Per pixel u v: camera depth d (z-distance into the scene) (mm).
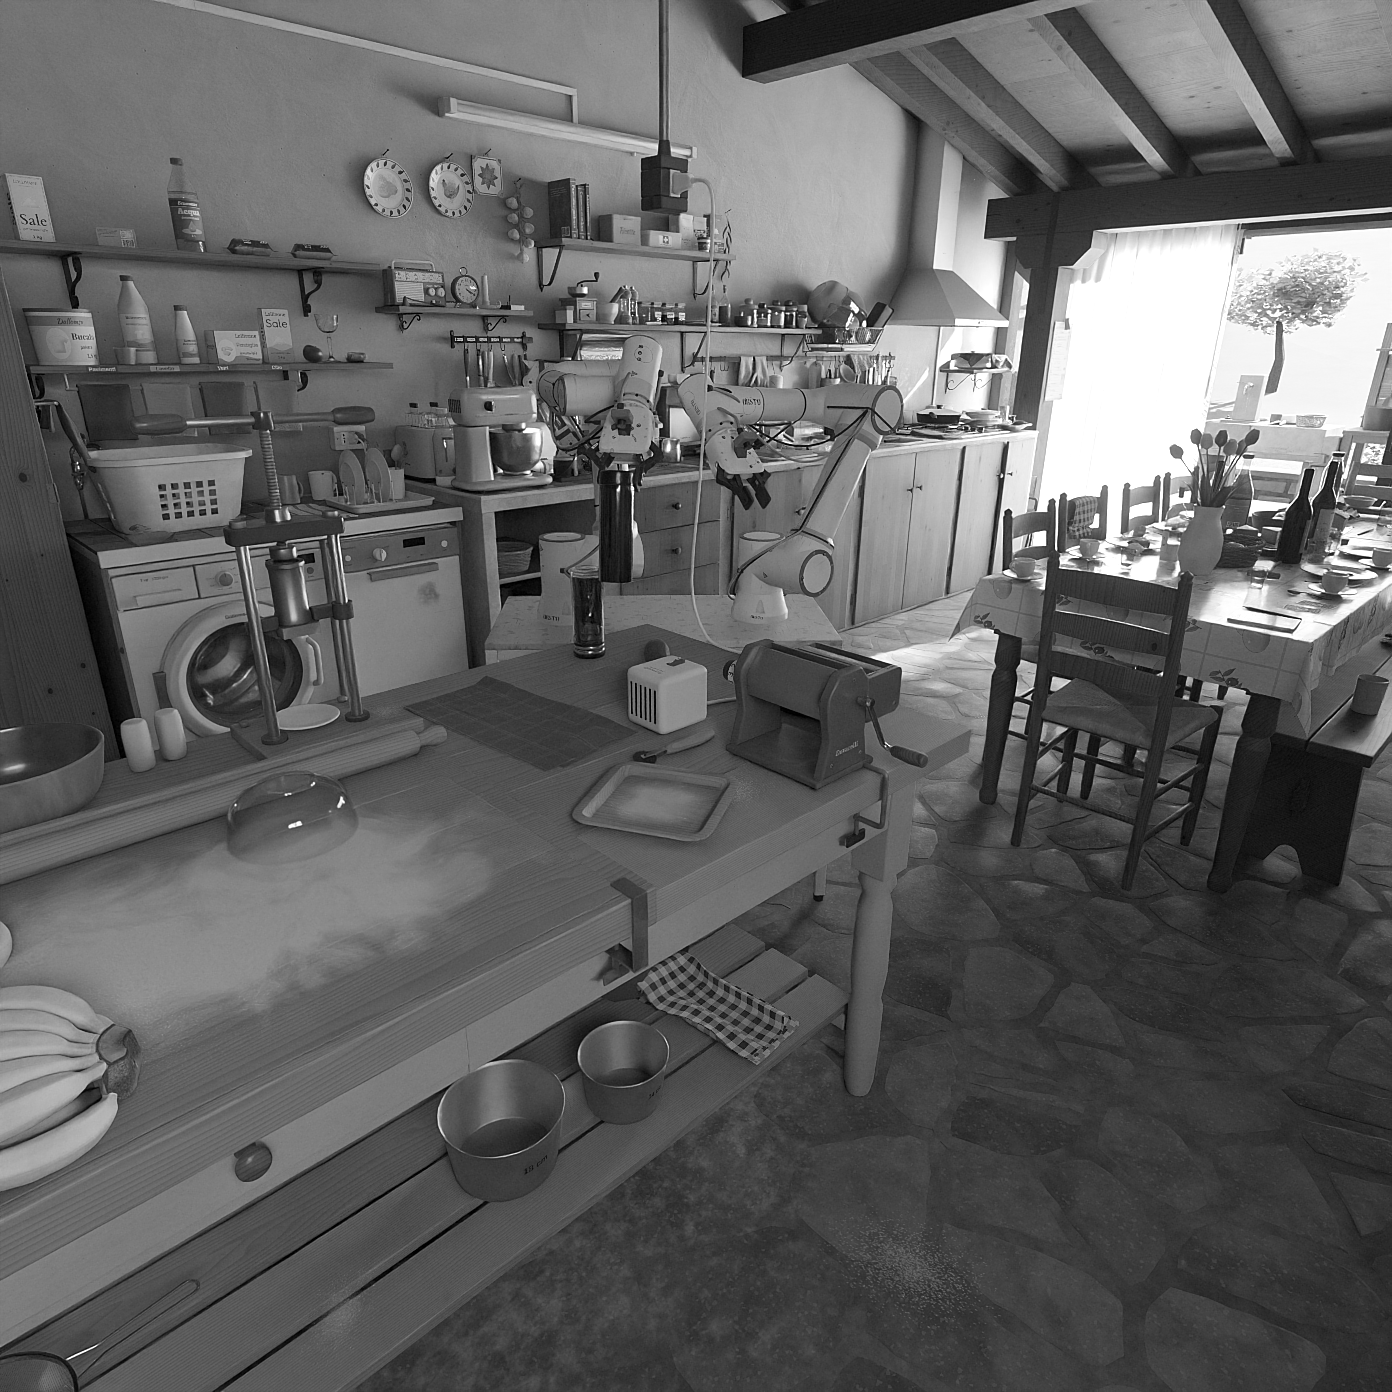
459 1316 1410
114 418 2702
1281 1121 1781
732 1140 1726
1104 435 5804
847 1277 1474
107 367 2640
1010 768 3255
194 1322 1205
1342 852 2528
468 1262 1287
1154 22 3872
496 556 3194
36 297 2675
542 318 3847
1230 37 3675
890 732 1541
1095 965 2223
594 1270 1482
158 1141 719
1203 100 4408
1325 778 2513
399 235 3347
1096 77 4129
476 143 3454
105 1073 737
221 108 2865
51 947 944
